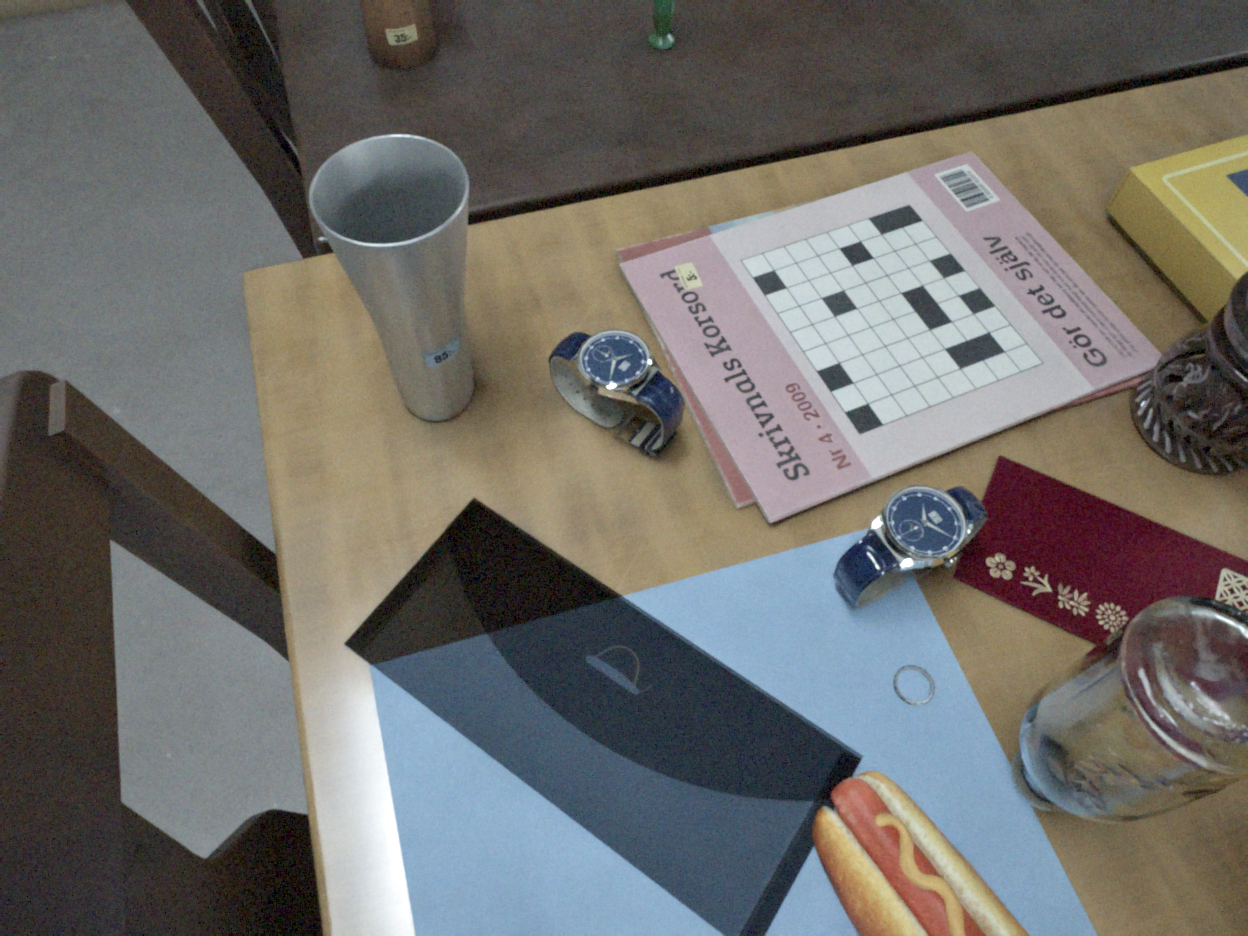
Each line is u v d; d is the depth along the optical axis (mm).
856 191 654
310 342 589
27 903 281
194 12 640
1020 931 382
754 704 471
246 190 1741
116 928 315
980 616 497
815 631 491
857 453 540
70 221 1695
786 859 433
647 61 756
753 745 460
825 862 405
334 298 608
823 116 723
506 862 431
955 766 456
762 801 446
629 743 460
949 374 571
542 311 604
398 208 478
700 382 566
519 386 573
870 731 464
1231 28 788
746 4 798
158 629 1289
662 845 435
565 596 500
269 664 1265
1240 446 512
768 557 513
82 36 1979
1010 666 483
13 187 1739
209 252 1658
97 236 1676
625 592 502
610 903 422
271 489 534
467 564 509
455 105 725
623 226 645
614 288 615
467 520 524
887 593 501
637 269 613
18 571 332
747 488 532
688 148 702
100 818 327
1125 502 535
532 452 548
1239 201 602
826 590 504
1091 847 437
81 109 1856
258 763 1196
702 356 576
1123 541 519
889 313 596
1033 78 750
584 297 611
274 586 528
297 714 467
